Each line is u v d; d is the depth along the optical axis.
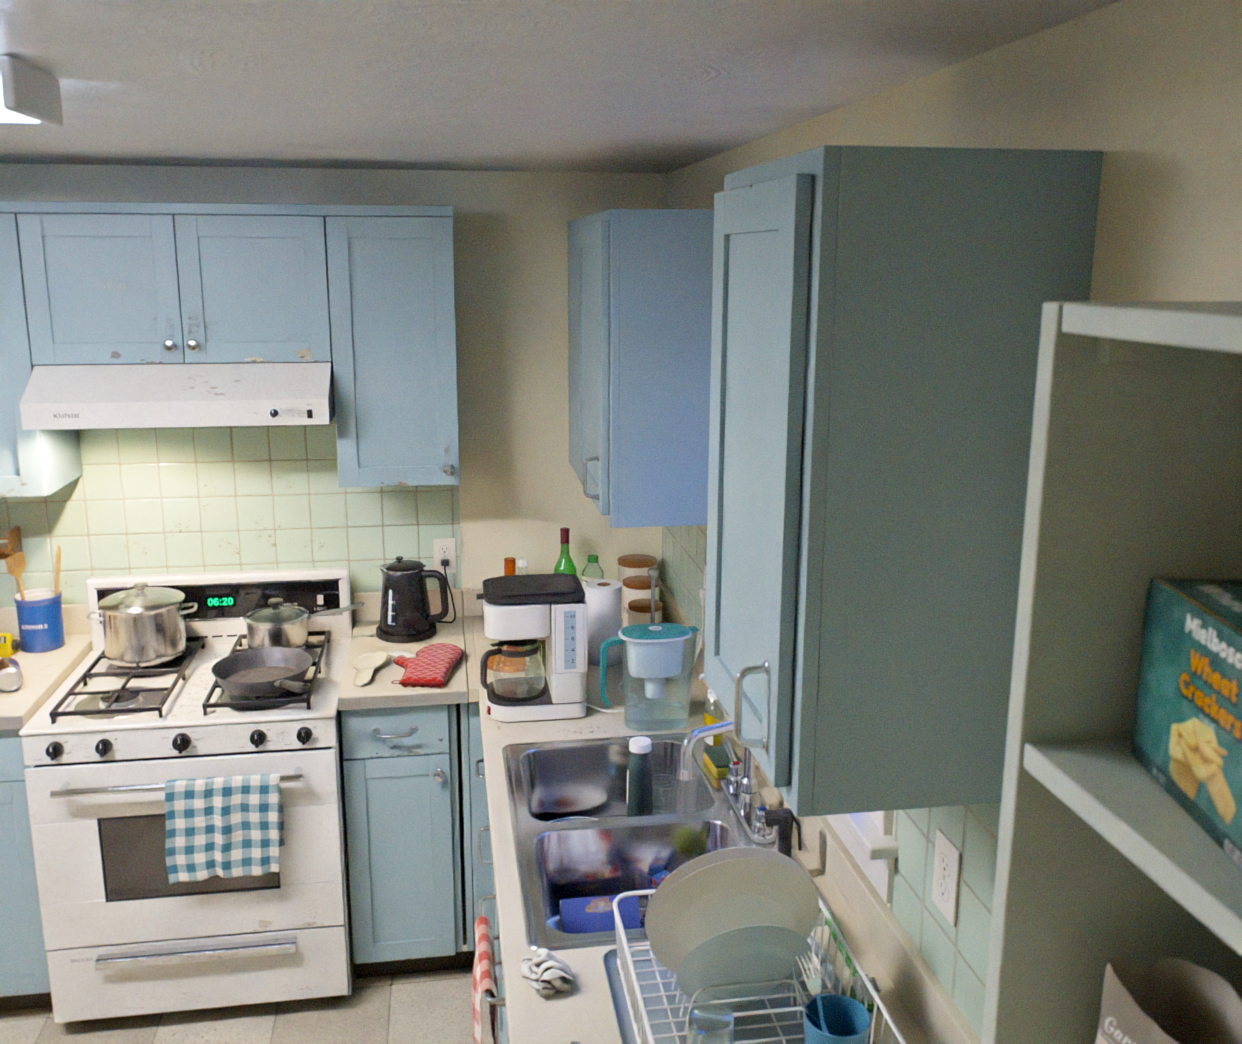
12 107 1.428
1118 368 0.709
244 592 3.288
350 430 3.019
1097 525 0.730
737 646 1.441
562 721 2.698
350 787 2.933
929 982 1.587
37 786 2.724
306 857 2.873
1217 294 0.983
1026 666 0.745
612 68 1.507
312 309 2.938
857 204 1.116
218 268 2.887
